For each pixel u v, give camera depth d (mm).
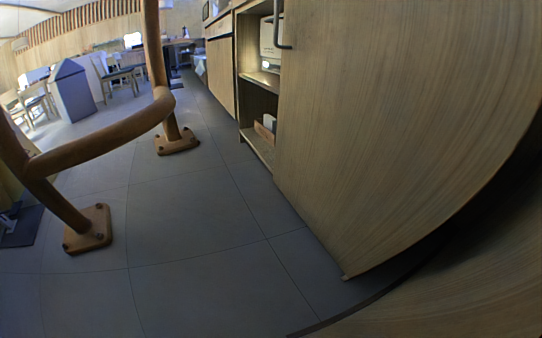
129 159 910
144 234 558
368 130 254
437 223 178
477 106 108
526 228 92
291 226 627
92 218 544
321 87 311
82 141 355
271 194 748
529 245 64
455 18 76
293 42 322
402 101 187
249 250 547
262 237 588
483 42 69
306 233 603
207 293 417
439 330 67
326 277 469
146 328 286
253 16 579
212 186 773
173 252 517
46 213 537
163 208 662
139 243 526
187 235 576
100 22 2501
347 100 269
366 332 157
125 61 3298
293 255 535
